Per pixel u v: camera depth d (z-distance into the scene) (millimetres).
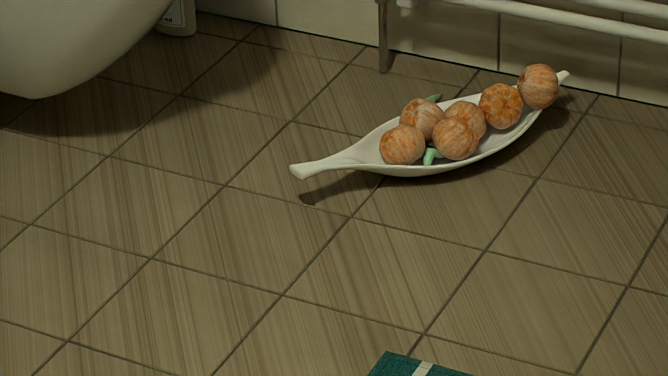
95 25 2277
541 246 2241
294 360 2047
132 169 2442
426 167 2341
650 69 2527
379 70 2669
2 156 2485
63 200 2375
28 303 2163
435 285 2172
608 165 2412
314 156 2458
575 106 2561
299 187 2386
